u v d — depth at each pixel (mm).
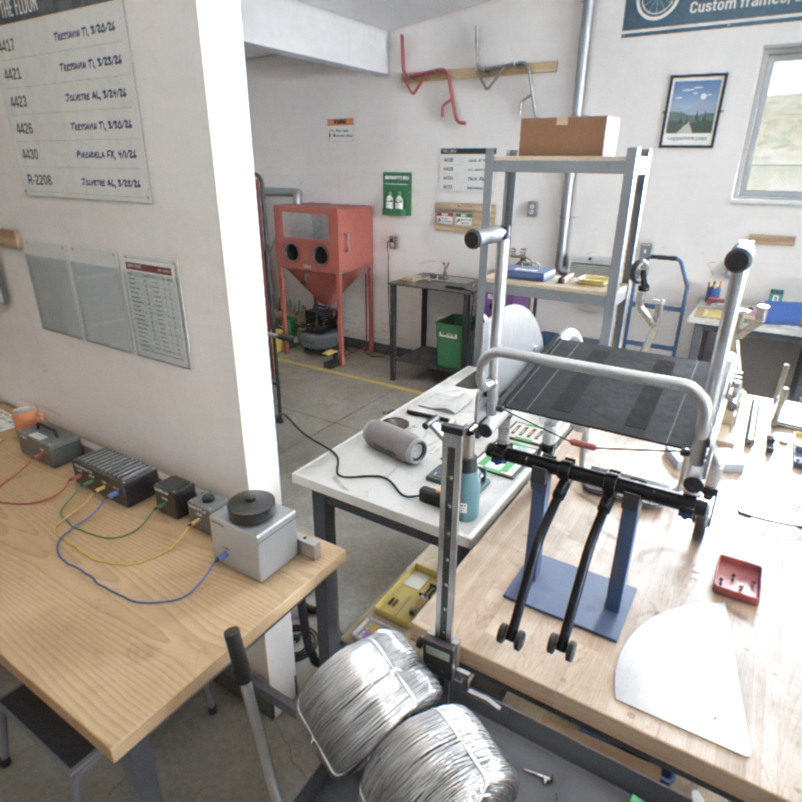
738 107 3617
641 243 4122
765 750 919
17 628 1198
